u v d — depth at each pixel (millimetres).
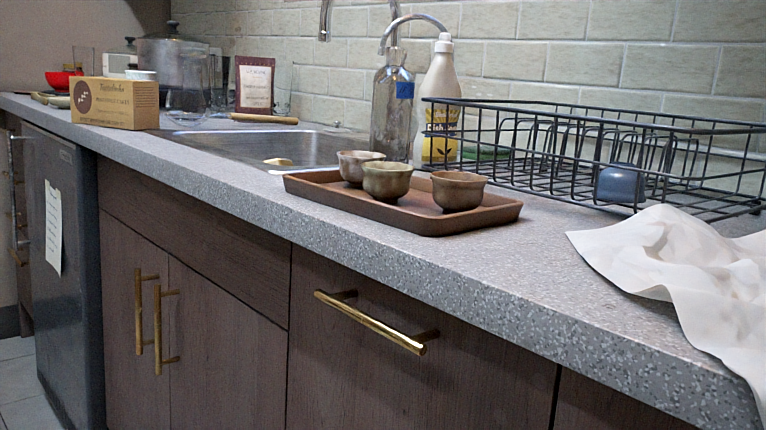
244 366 918
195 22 2224
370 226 644
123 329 1337
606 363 420
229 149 1387
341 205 702
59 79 1955
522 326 471
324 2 1202
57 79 1954
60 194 1471
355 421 717
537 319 460
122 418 1405
